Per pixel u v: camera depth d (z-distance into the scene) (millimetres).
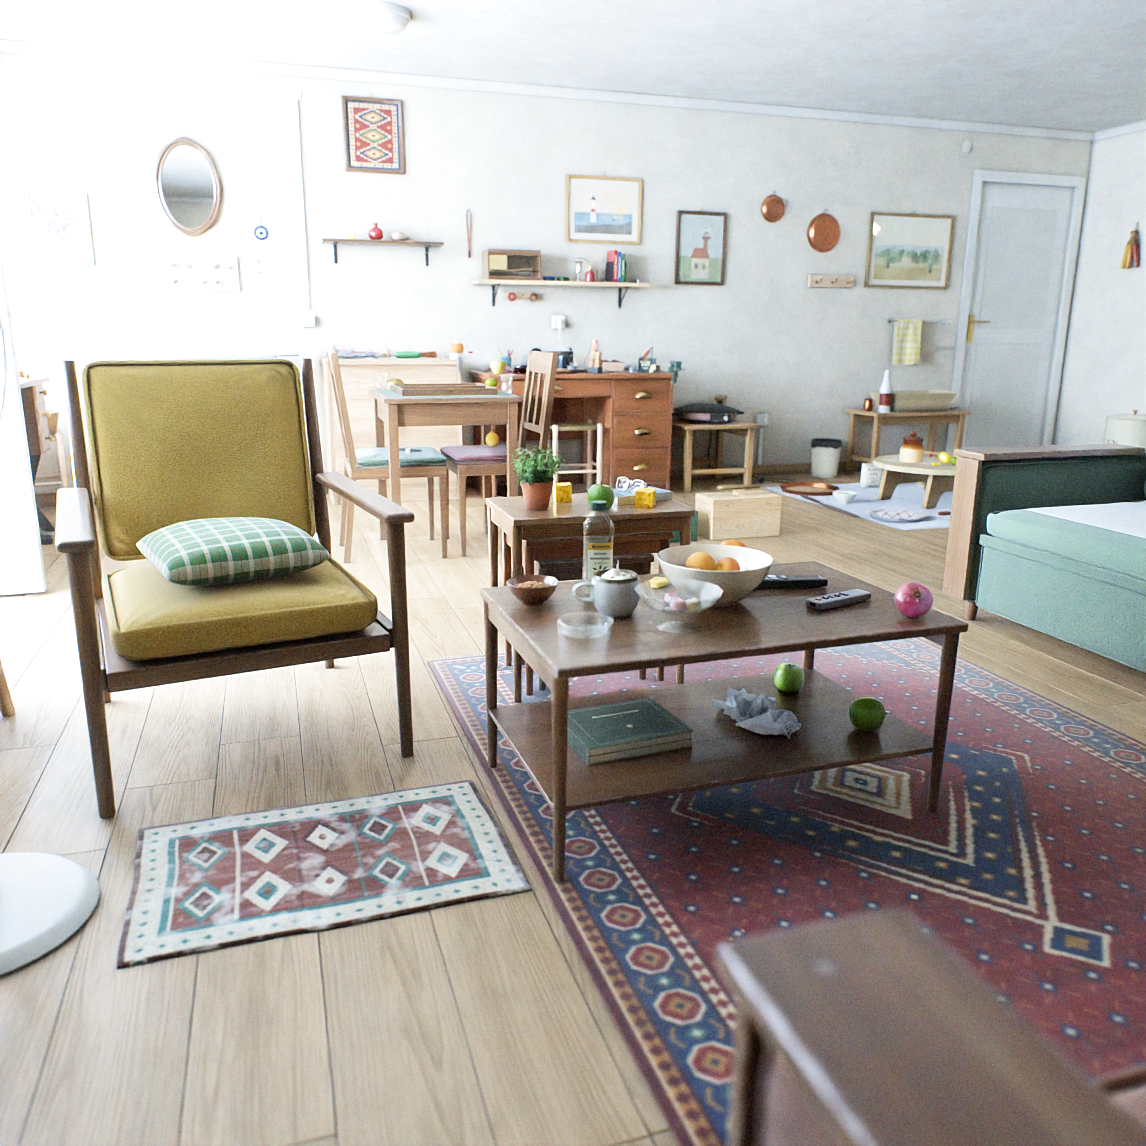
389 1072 1324
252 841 1910
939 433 7159
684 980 1505
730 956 625
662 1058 1343
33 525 3585
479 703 2609
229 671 2065
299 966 1543
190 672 2027
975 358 7116
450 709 2586
